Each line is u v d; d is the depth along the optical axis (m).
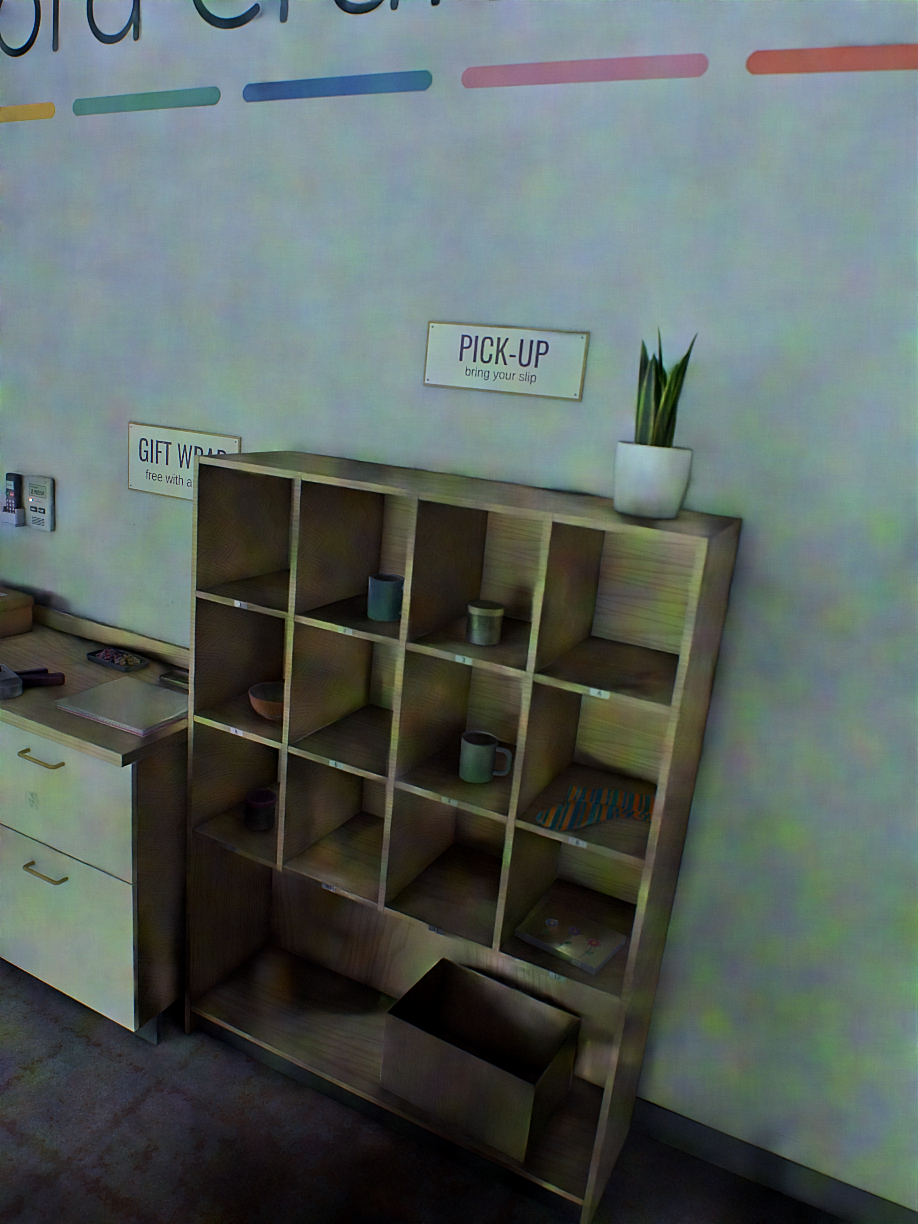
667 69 1.745
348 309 2.177
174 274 2.402
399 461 2.190
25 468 2.818
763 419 1.789
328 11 2.054
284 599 2.083
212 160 2.278
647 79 1.766
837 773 1.849
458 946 2.363
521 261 1.956
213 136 2.264
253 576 2.273
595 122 1.828
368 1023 2.388
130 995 2.237
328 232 2.162
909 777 1.785
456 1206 1.973
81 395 2.645
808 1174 2.037
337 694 2.201
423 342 2.101
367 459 2.231
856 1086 1.950
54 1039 2.336
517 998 2.248
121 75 2.363
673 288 1.821
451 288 2.044
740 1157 2.109
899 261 1.627
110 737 2.115
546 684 1.812
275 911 2.649
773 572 1.835
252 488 2.200
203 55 2.233
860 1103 1.953
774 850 1.940
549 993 2.259
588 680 1.716
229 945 2.497
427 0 1.941
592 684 1.695
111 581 2.730
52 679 2.378
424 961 2.425
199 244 2.346
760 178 1.707
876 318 1.662
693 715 1.766
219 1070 2.295
